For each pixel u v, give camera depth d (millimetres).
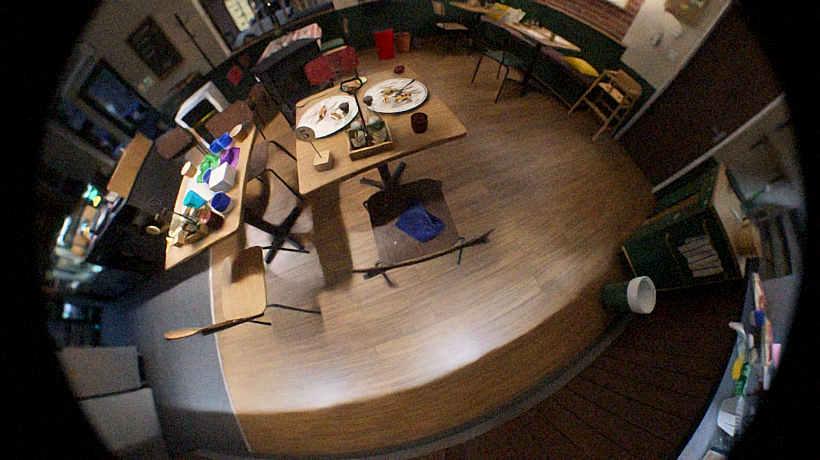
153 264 1124
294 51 1058
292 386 919
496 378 943
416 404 900
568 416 547
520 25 1446
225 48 1417
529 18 1838
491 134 1678
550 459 373
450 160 1561
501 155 1576
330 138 709
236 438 655
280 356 1000
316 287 1199
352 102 779
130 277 908
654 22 570
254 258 832
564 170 1513
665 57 678
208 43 1173
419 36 2544
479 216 1363
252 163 1100
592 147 1642
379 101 781
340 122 736
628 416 328
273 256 1288
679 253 633
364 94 822
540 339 1015
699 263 460
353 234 1341
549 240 1272
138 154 613
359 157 649
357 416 861
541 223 1325
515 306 1115
